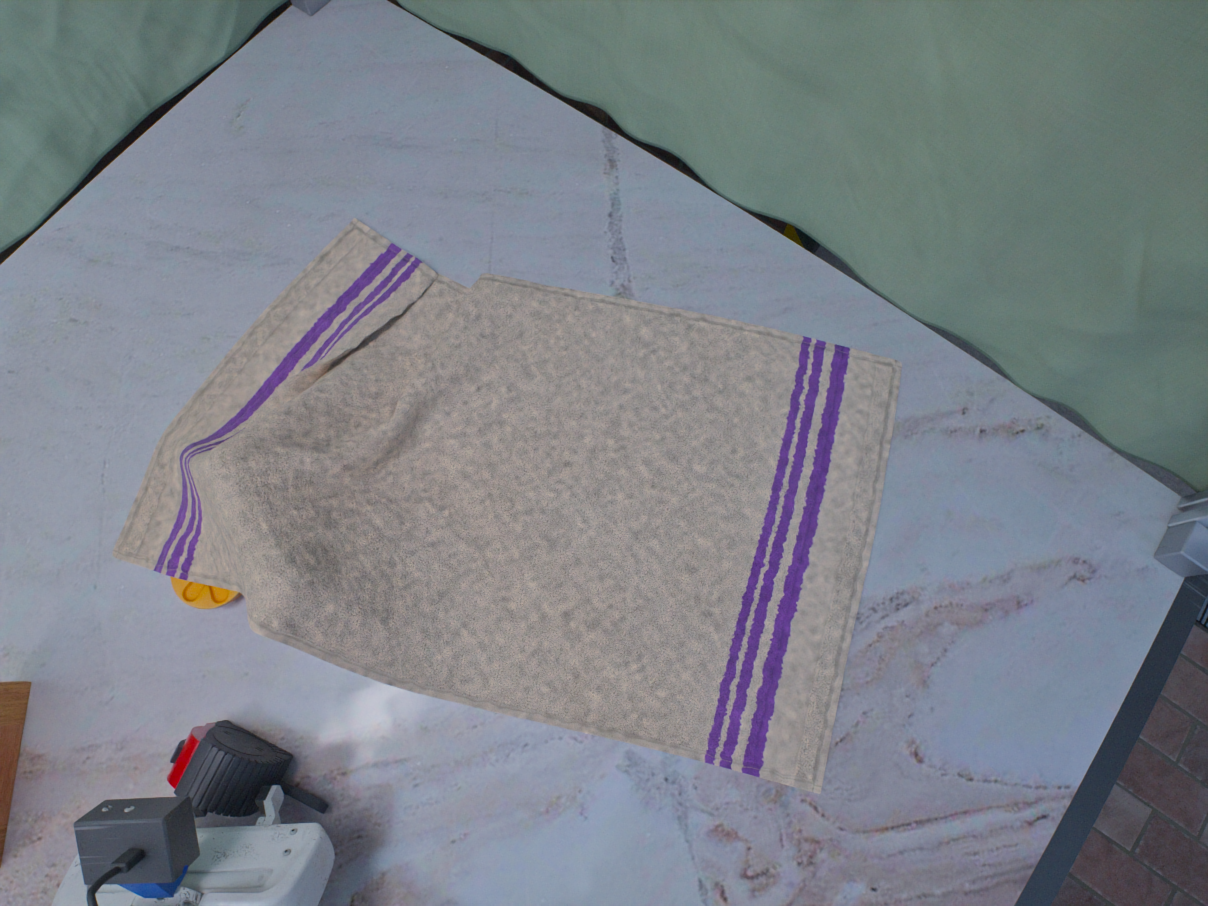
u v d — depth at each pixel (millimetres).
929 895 572
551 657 624
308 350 707
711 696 615
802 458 675
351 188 766
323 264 735
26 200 729
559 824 589
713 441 680
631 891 575
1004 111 482
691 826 589
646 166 773
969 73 479
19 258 745
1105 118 441
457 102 799
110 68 727
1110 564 650
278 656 628
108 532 659
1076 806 593
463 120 792
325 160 777
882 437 681
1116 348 585
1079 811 592
